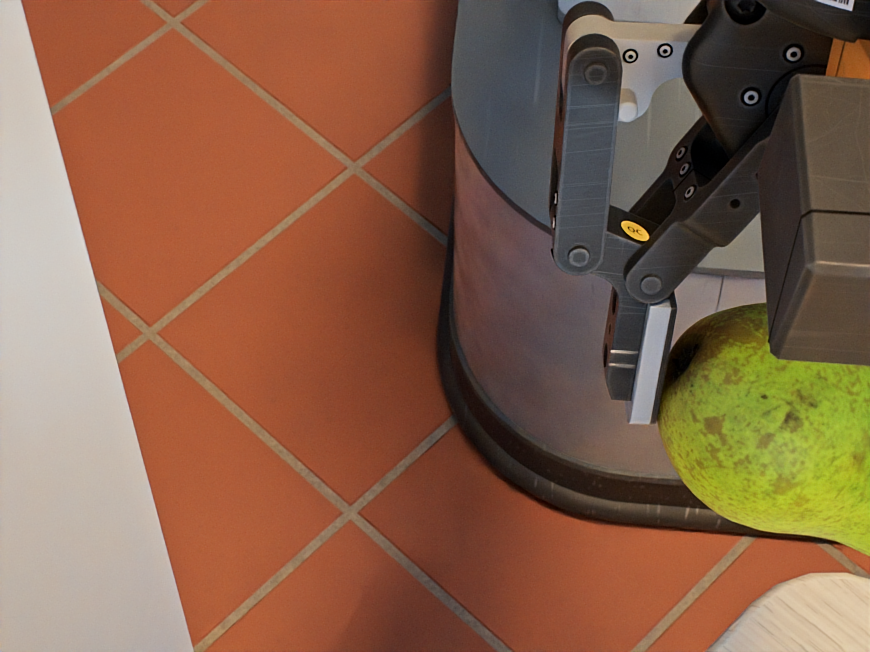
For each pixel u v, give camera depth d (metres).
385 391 1.348
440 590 1.270
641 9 1.123
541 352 1.170
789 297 0.362
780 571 1.276
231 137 1.465
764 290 1.058
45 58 1.506
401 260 1.406
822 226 0.354
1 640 0.581
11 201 0.450
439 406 1.342
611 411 1.186
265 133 1.467
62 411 0.526
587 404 1.189
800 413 0.471
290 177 1.445
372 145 1.461
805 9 0.410
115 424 0.552
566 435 1.230
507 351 1.202
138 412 1.340
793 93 0.372
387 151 1.458
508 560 1.280
